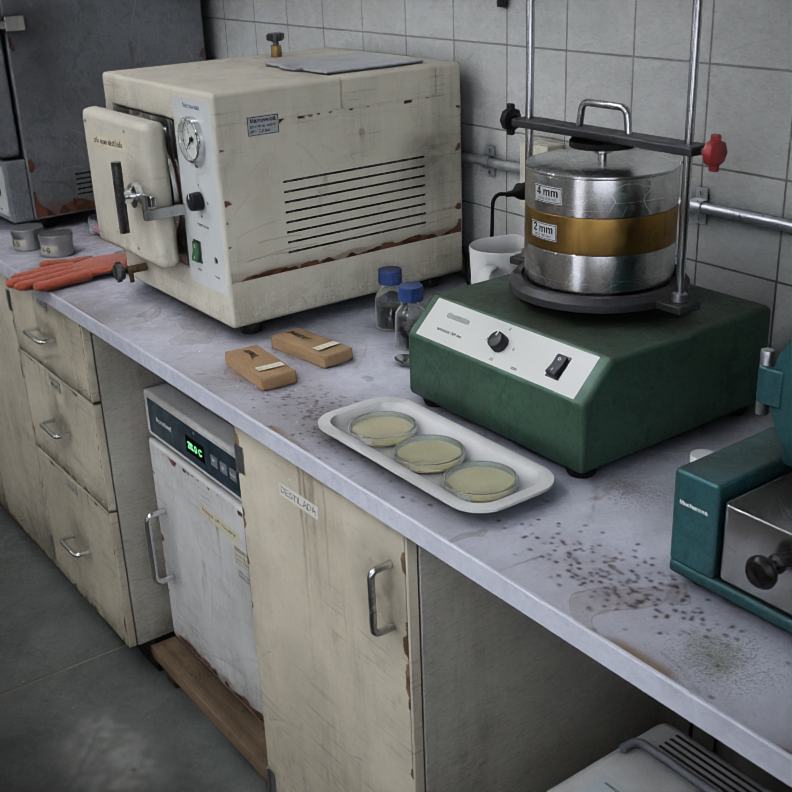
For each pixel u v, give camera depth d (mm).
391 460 1457
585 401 1378
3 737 2394
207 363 1866
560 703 1715
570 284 1498
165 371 1870
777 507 1181
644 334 1455
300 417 1648
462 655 1547
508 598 1233
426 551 1446
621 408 1417
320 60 2102
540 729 1704
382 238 2068
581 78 1880
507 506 1337
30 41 2576
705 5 1646
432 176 2094
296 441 1572
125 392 2323
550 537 1306
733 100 1649
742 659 1082
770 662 1076
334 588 1615
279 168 1898
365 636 1575
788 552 1072
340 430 1548
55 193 2714
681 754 1479
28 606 2855
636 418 1441
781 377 1125
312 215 1964
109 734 2390
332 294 2039
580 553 1271
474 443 1501
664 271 1510
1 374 2808
